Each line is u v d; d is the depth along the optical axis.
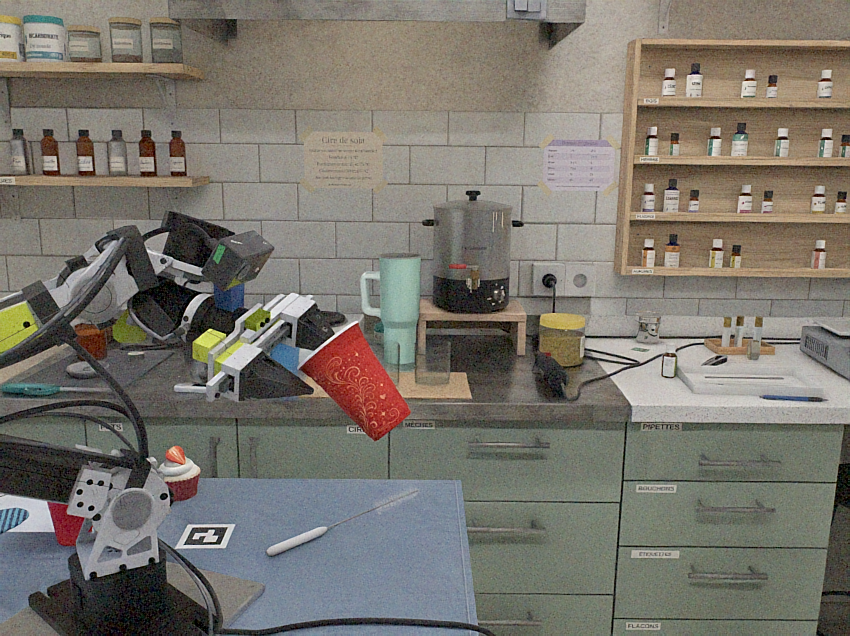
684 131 2.039
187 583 0.954
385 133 2.047
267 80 2.022
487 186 2.078
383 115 2.038
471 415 1.587
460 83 2.023
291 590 0.961
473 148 2.056
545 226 2.102
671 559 1.690
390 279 1.807
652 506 1.663
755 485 1.652
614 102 2.033
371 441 1.631
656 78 2.010
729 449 1.634
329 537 1.092
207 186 2.078
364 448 1.634
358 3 1.546
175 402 1.581
